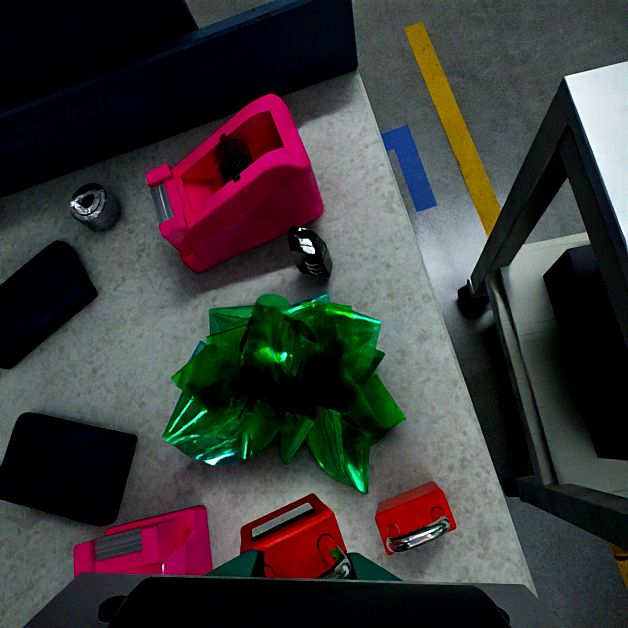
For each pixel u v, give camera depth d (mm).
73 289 319
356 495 265
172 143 361
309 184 279
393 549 183
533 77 1022
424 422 270
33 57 286
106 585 92
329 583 65
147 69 301
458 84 1051
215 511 276
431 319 286
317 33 311
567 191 934
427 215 973
